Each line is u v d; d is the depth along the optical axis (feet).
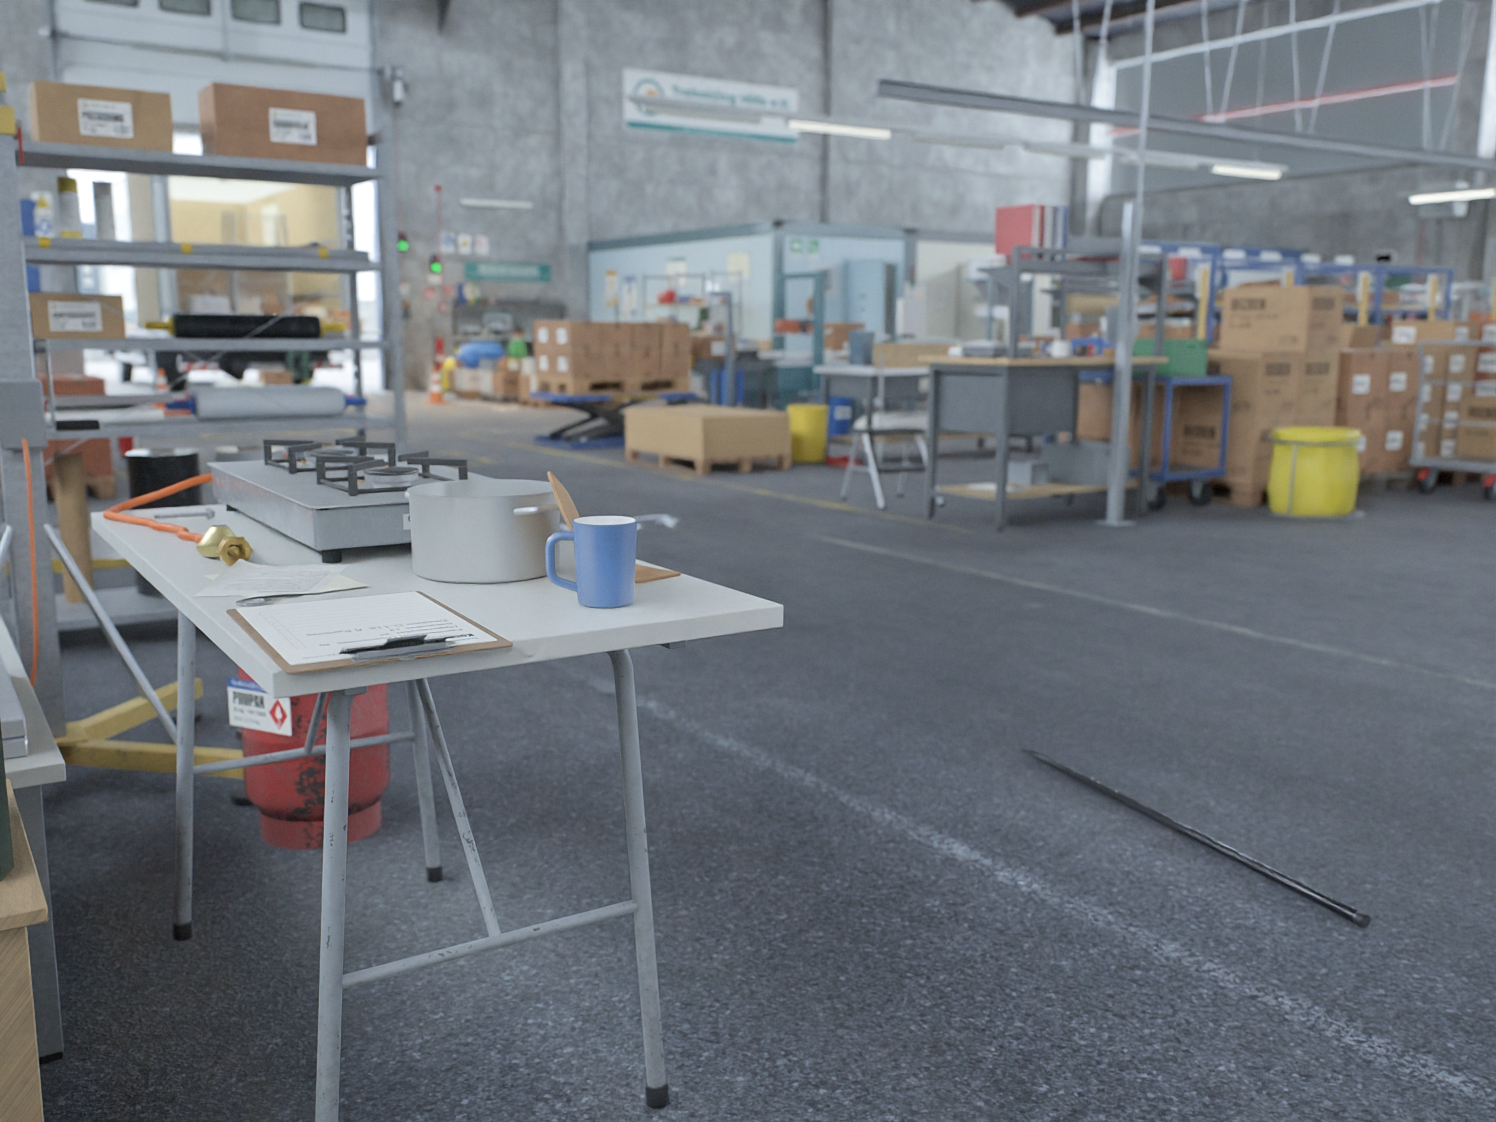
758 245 62.515
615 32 76.889
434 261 72.813
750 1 81.411
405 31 70.412
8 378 9.610
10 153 9.415
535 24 74.219
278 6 66.600
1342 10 81.272
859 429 26.822
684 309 68.784
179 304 67.938
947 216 92.362
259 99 14.793
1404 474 29.404
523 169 75.071
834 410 42.035
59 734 10.142
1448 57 76.557
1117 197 97.120
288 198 72.978
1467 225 74.636
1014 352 22.637
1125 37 95.137
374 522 6.133
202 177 15.508
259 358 65.821
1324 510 25.088
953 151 91.798
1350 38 81.392
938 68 90.028
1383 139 80.191
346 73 68.854
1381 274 45.578
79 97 13.846
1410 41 78.317
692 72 79.965
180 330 15.304
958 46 90.681
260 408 15.425
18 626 9.887
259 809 9.048
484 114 73.384
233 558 6.086
